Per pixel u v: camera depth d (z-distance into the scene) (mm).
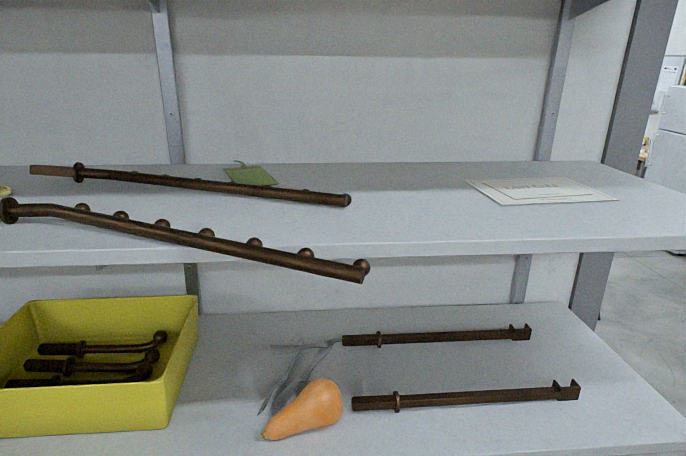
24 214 519
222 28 761
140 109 797
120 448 618
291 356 809
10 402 604
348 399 710
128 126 805
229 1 748
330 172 772
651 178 4594
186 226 526
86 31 746
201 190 663
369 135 848
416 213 577
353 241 489
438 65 813
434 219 557
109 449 616
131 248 466
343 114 830
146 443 626
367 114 834
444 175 761
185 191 658
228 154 838
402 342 832
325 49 787
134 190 660
